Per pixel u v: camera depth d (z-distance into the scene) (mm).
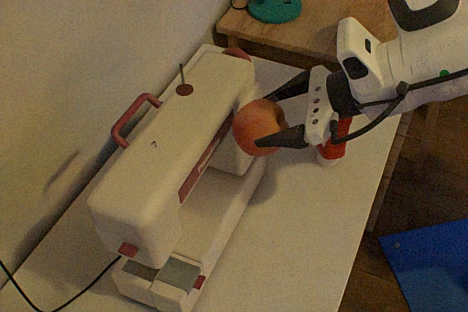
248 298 831
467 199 1898
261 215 942
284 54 1365
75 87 891
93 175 1029
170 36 1160
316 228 924
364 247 1752
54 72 829
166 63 1180
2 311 810
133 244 650
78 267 865
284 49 1302
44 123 843
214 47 1286
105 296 830
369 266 1703
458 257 1717
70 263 869
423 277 1665
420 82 539
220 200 867
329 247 898
